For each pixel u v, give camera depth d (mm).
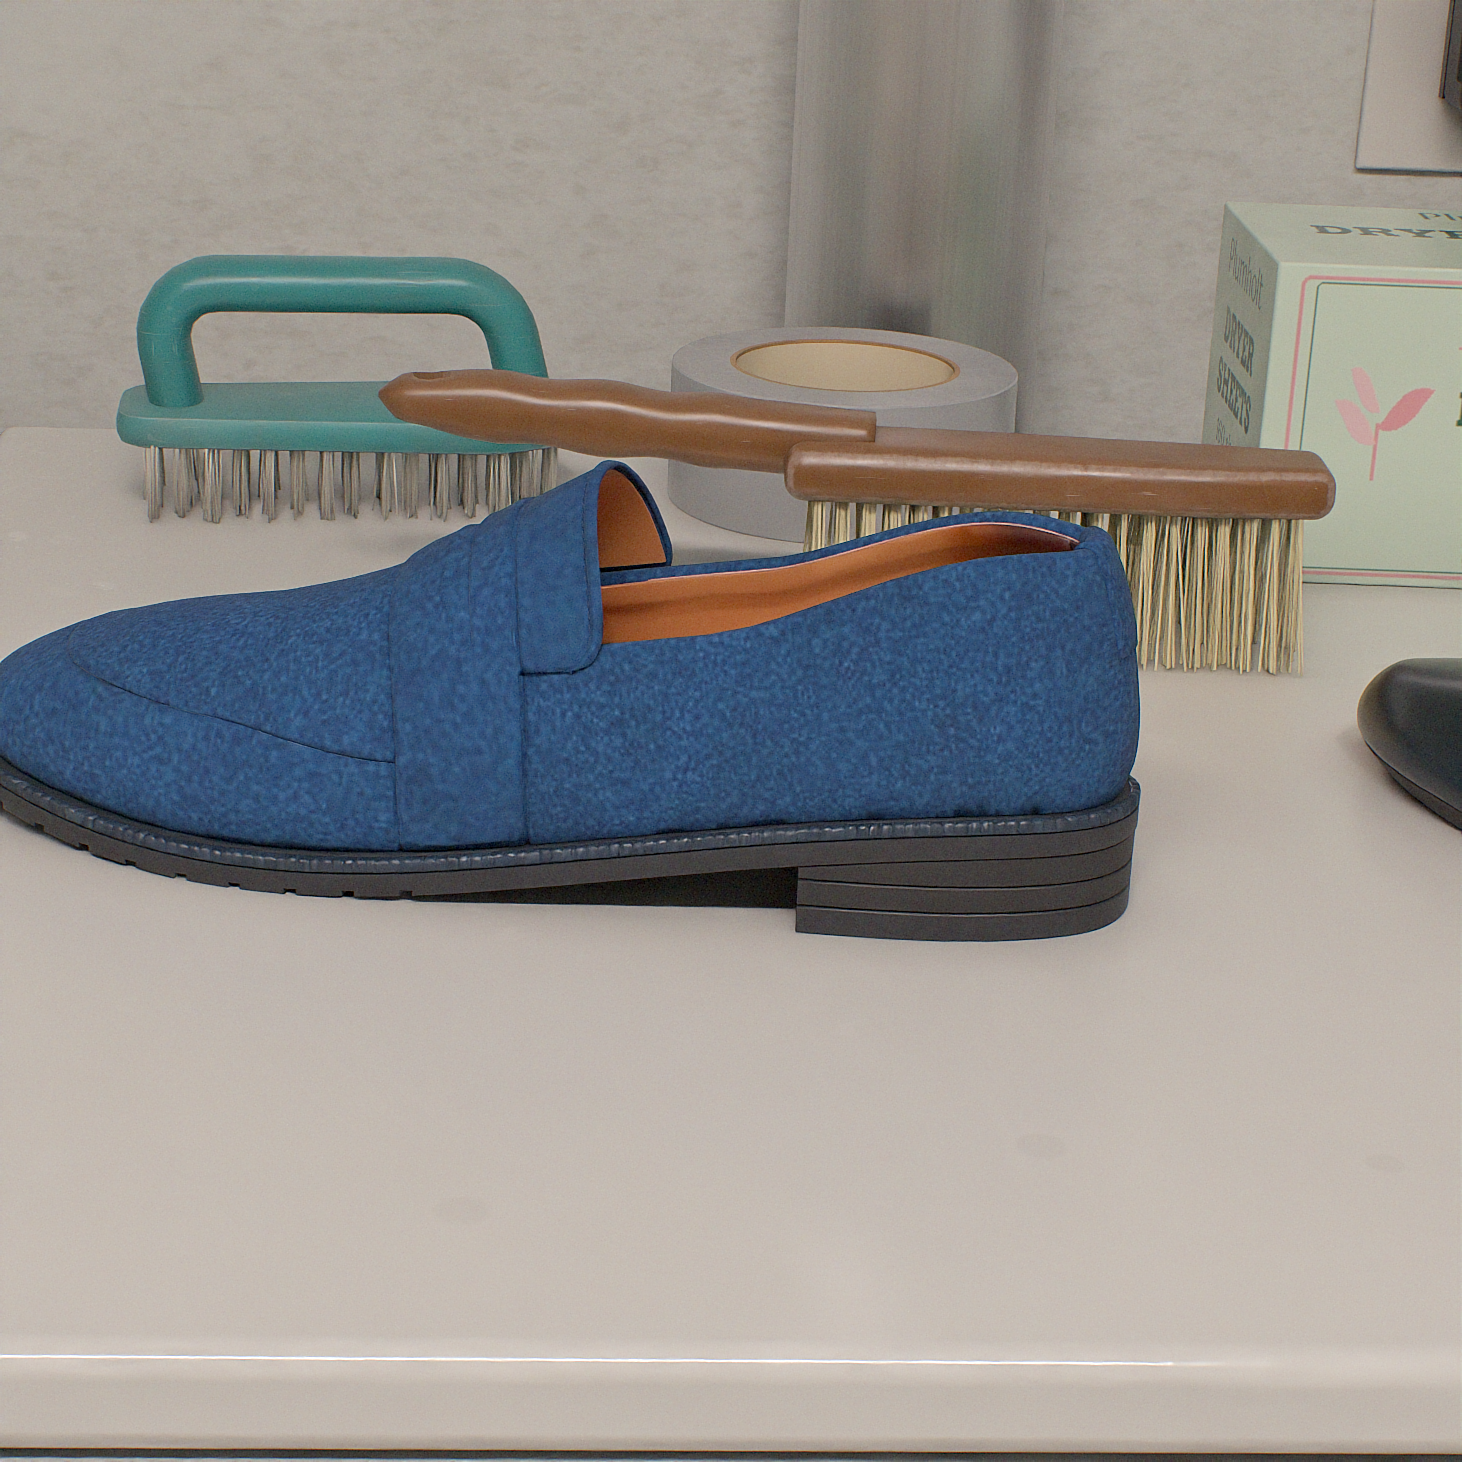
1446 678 780
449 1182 568
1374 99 1182
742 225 1191
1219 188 1196
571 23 1160
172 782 698
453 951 668
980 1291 538
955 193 1088
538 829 686
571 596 676
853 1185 573
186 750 697
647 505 726
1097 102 1182
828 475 864
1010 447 871
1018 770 672
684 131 1177
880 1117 600
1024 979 666
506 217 1185
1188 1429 524
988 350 1115
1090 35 1172
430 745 682
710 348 1038
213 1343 512
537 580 680
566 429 868
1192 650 894
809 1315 528
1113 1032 642
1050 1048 633
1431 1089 622
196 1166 570
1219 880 725
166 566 933
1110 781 683
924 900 680
